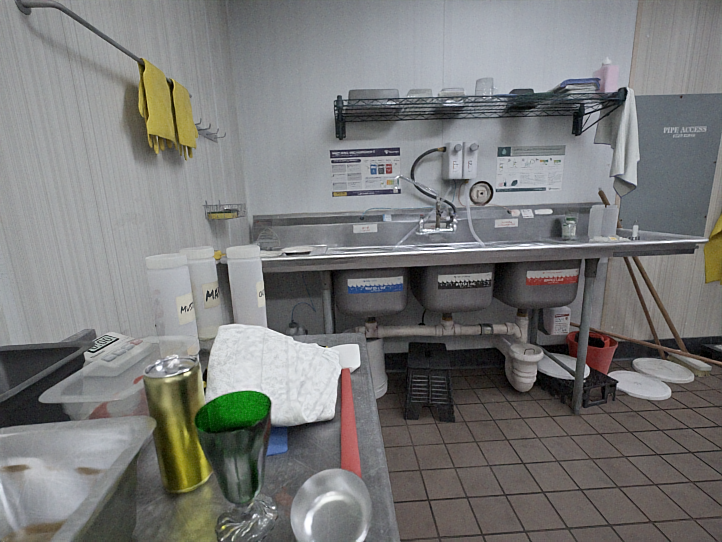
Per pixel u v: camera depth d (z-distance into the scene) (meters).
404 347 2.391
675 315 2.431
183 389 0.341
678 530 1.229
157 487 0.371
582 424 1.804
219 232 1.647
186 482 0.357
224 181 1.743
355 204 2.175
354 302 1.702
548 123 2.125
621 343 2.444
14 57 0.636
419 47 2.006
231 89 1.933
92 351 0.629
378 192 2.165
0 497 0.309
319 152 2.101
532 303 1.749
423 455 1.629
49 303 0.688
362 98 1.887
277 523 0.325
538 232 2.213
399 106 1.891
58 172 0.724
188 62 1.386
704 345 2.430
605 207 2.172
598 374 2.047
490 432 1.769
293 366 0.506
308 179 2.131
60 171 0.729
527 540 1.215
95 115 0.842
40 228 0.675
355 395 0.531
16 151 0.632
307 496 0.328
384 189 2.162
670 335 2.461
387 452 1.657
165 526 0.326
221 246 1.666
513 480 1.469
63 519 0.321
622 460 1.555
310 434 0.446
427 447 1.680
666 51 2.069
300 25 1.956
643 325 2.436
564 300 1.752
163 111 1.015
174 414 0.340
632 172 1.786
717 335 2.478
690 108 2.137
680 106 2.132
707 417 1.823
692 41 2.064
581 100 1.906
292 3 1.931
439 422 1.862
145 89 0.942
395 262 1.587
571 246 1.569
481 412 1.934
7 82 0.621
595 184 2.215
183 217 1.282
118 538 0.287
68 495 0.319
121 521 0.290
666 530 1.231
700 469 1.490
